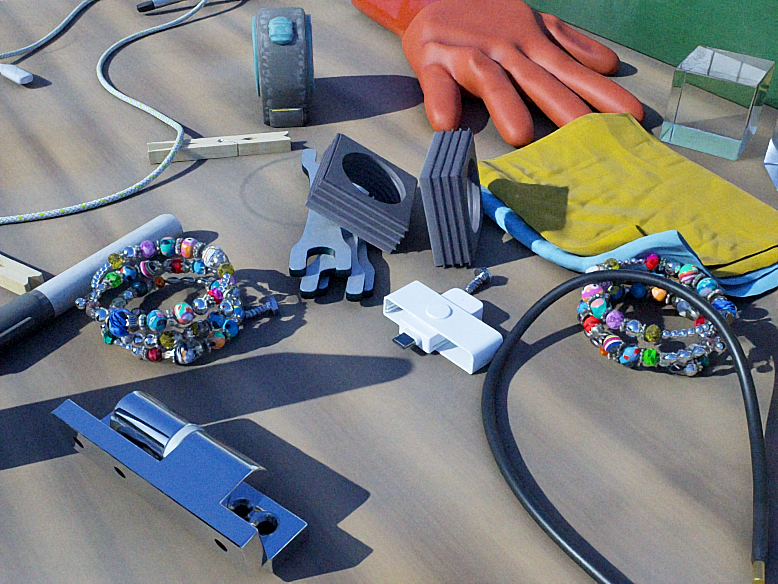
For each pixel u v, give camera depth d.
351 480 0.338
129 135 0.569
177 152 0.537
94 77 0.643
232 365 0.390
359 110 0.605
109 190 0.512
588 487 0.337
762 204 0.497
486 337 0.390
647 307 0.430
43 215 0.483
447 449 0.352
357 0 0.743
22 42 0.697
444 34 0.629
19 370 0.385
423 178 0.426
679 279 0.412
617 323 0.378
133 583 0.299
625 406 0.374
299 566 0.306
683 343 0.409
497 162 0.535
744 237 0.467
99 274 0.398
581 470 0.344
